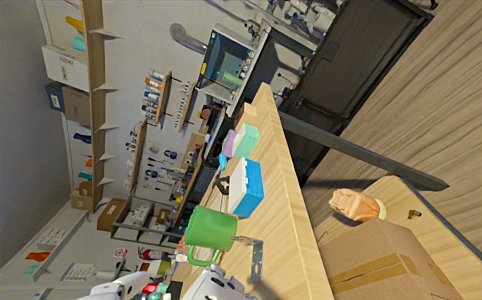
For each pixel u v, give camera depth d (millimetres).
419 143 1012
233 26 2049
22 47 1983
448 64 1038
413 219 736
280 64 2278
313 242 241
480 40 973
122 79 2395
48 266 3051
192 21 2027
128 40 2141
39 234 3247
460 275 611
